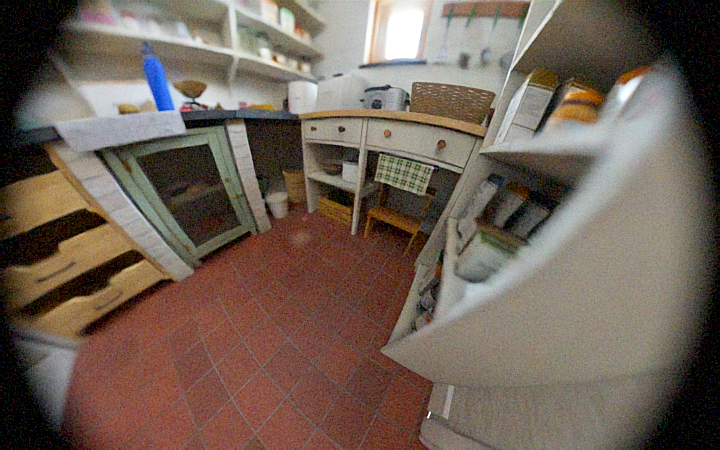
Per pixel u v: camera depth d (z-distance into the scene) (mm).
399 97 518
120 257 406
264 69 664
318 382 383
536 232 305
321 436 248
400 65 677
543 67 146
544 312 86
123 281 294
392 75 742
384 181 690
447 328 189
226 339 421
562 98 129
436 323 217
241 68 590
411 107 518
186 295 503
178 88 326
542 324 91
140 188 303
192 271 605
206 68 453
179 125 326
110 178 201
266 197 1123
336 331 552
